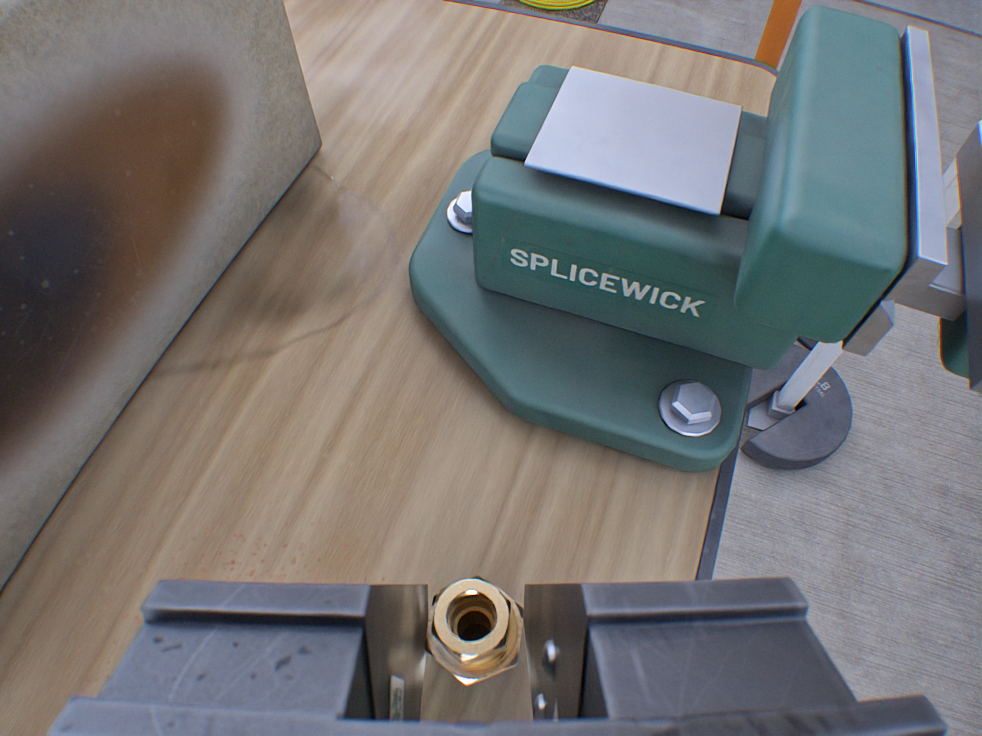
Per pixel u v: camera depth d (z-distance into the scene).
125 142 0.162
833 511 0.927
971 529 0.905
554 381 0.187
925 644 0.827
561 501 0.183
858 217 0.120
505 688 0.159
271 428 0.196
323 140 0.259
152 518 0.182
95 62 0.144
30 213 0.142
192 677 0.060
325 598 0.069
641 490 0.184
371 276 0.224
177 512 0.183
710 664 0.063
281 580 0.173
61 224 0.152
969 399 1.014
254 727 0.051
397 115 0.266
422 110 0.267
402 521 0.181
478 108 0.267
